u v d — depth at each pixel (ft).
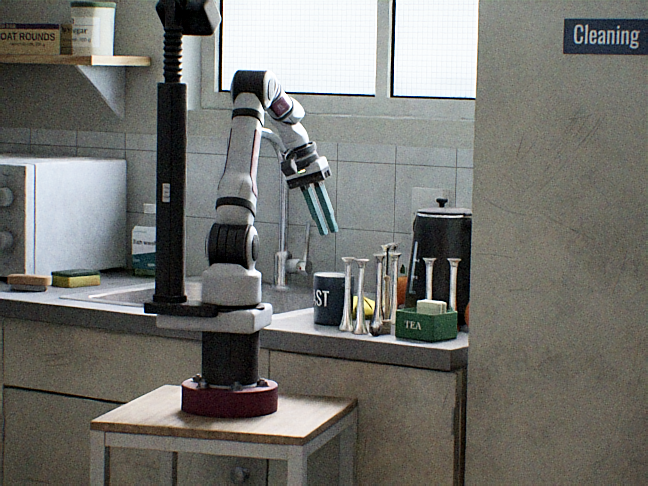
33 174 13.291
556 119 10.370
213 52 14.227
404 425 11.007
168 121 10.321
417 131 12.980
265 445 9.926
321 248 13.446
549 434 10.534
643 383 10.199
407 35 13.371
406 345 10.866
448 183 12.838
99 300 12.454
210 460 11.810
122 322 12.016
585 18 10.231
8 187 13.318
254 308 10.417
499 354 10.672
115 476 12.247
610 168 10.214
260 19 14.056
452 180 12.819
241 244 10.367
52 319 12.340
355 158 13.234
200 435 10.011
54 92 14.757
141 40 14.246
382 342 10.955
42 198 13.388
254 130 10.650
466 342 10.990
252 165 10.581
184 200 10.417
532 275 10.521
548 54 10.368
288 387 11.442
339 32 13.682
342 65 13.688
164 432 10.063
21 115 14.963
